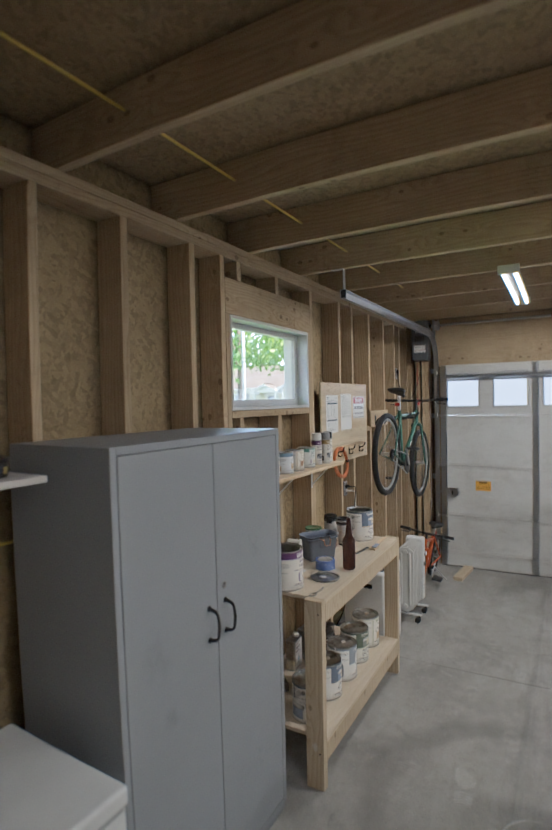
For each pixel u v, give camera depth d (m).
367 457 4.458
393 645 3.120
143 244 2.258
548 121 1.479
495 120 1.554
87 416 1.988
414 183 2.289
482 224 2.710
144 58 1.419
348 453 3.909
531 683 3.032
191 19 1.273
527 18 1.276
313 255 3.229
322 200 2.514
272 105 1.679
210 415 2.589
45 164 1.734
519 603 4.249
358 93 1.618
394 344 5.090
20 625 1.559
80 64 1.431
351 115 1.749
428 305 4.658
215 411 2.572
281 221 2.647
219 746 1.721
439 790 2.205
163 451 1.500
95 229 2.023
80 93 1.572
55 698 1.484
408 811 2.093
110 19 1.260
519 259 3.167
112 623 1.339
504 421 4.985
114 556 1.331
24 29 1.277
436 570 5.163
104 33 1.310
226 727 1.759
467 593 4.519
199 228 2.608
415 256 2.903
